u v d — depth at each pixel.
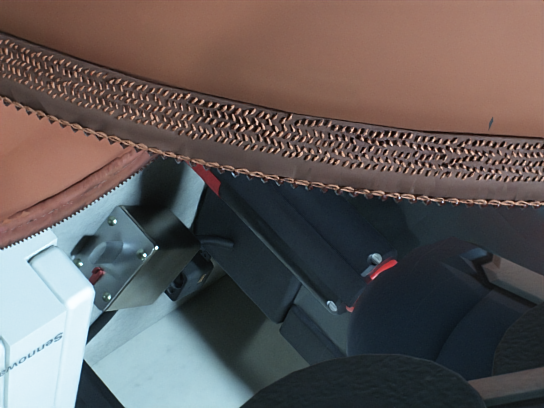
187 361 0.661
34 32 0.116
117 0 0.110
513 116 0.112
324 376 0.052
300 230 0.413
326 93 0.110
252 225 0.430
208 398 0.649
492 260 0.076
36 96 0.117
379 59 0.108
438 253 0.077
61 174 0.326
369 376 0.051
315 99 0.110
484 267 0.075
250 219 0.429
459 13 0.105
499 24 0.106
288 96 0.111
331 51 0.108
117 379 0.641
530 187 0.114
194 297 0.689
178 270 0.530
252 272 0.560
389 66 0.108
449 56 0.107
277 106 0.112
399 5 0.105
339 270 0.406
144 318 0.644
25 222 0.313
